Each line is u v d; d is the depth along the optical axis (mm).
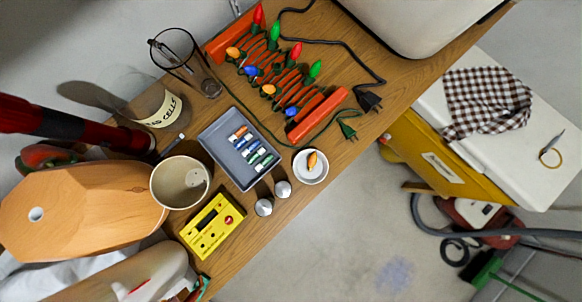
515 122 532
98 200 211
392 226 1183
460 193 755
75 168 215
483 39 636
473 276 1064
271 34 321
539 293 931
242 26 353
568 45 509
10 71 240
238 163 348
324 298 1122
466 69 595
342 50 388
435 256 1152
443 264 1144
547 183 536
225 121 362
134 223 245
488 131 552
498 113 550
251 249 328
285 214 337
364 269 1145
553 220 915
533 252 1068
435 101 580
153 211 271
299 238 1178
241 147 347
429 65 380
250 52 363
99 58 296
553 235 744
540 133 560
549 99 615
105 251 235
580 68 521
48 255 191
